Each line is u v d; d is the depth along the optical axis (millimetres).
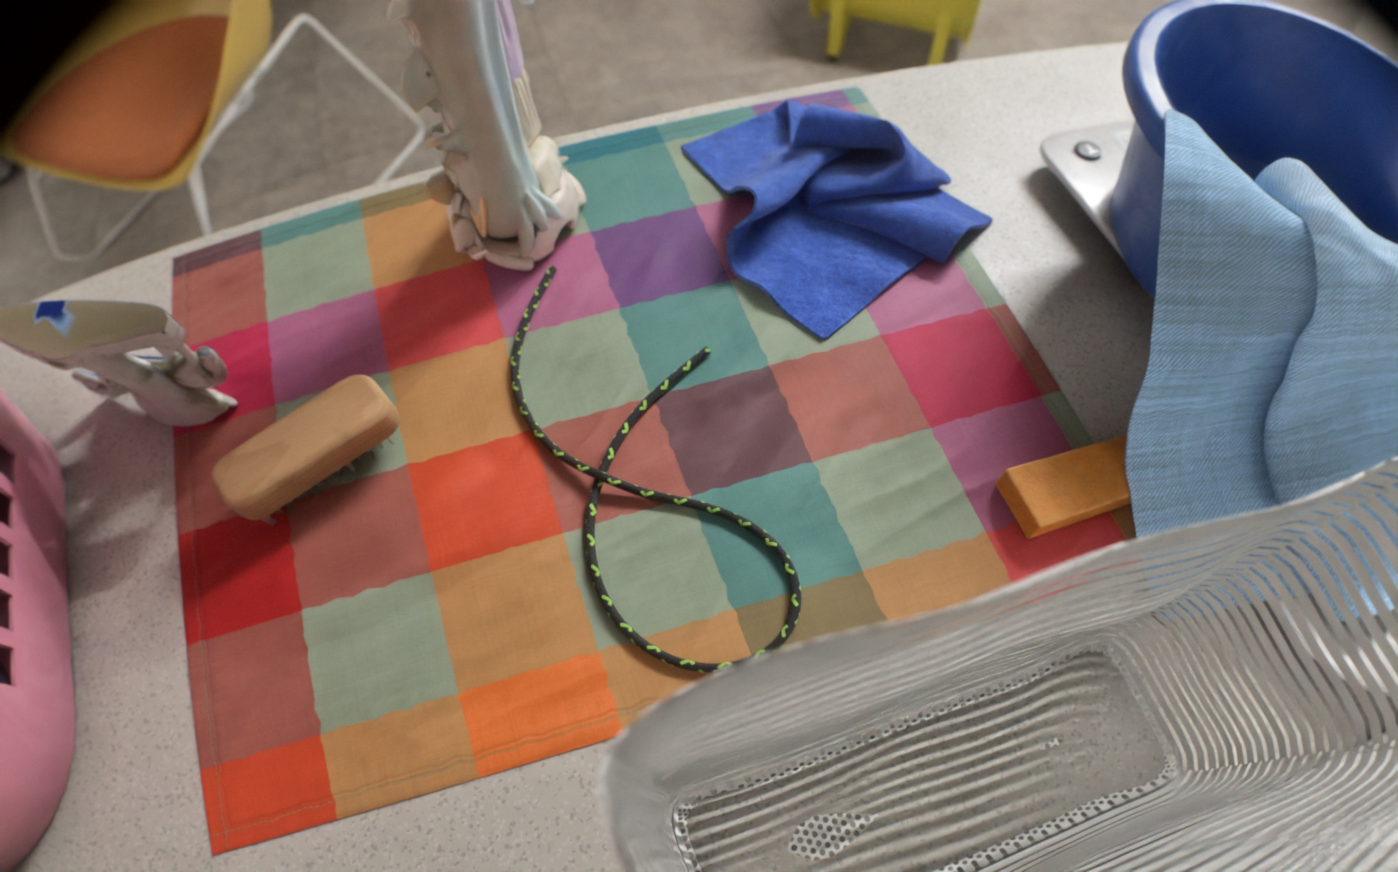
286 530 371
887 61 1846
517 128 361
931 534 373
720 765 293
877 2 1651
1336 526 342
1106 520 377
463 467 385
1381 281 281
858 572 366
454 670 346
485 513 376
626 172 464
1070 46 1899
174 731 334
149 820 318
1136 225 387
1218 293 314
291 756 330
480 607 357
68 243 1629
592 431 393
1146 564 207
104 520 374
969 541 372
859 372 408
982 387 406
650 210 451
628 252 439
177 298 428
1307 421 338
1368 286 282
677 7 1931
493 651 350
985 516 377
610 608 352
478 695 342
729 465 387
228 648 348
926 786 330
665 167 465
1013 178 468
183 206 1661
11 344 301
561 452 381
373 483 381
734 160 464
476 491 380
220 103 1133
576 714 339
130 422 396
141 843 314
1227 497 361
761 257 434
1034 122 489
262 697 340
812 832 322
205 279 434
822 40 1877
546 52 1855
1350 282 283
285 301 426
